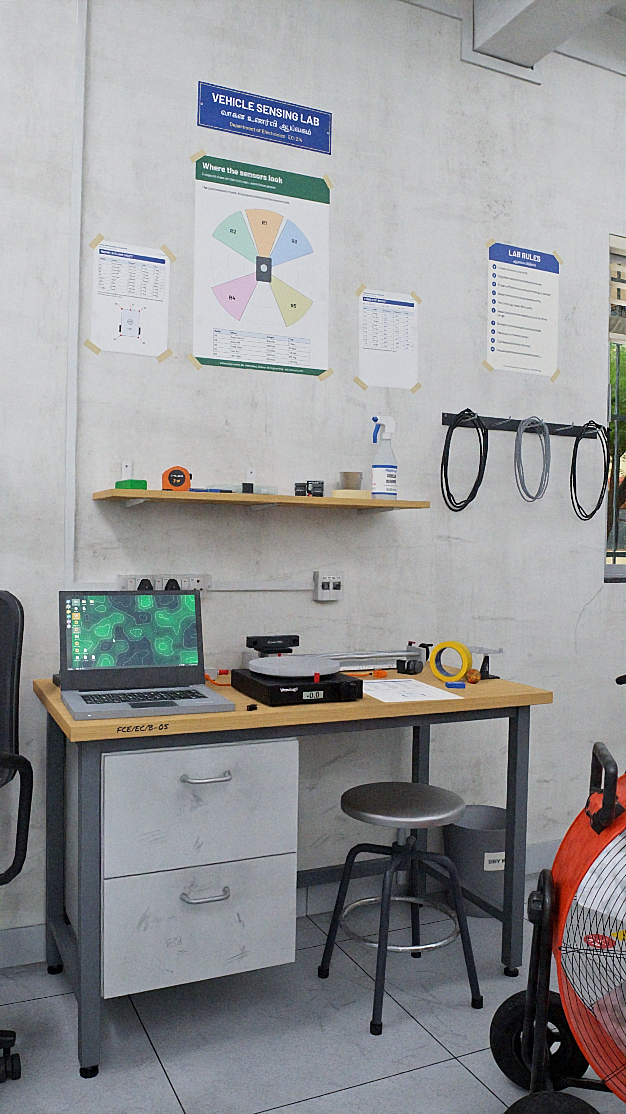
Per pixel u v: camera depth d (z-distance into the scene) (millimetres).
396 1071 1801
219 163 2412
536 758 2935
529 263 2875
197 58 2378
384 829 2689
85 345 2269
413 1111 1669
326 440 2573
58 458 2248
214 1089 1729
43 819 2252
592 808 1545
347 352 2596
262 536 2494
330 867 2529
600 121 2997
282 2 2481
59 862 2178
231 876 1860
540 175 2889
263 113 2462
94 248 2272
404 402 2683
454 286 2752
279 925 1911
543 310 2903
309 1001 2081
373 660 2573
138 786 1770
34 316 2214
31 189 2202
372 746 2663
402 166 2662
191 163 2379
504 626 2864
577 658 3001
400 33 2649
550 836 2970
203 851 1832
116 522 2316
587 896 1442
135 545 2339
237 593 2466
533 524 2906
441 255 2729
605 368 3026
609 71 3012
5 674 1916
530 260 2876
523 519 2887
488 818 2772
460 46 2742
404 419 2685
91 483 2286
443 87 2720
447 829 2625
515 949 2209
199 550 2416
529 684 2914
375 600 2656
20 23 2177
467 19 2737
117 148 2292
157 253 2344
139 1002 2058
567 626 2978
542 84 2886
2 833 2209
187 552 2401
